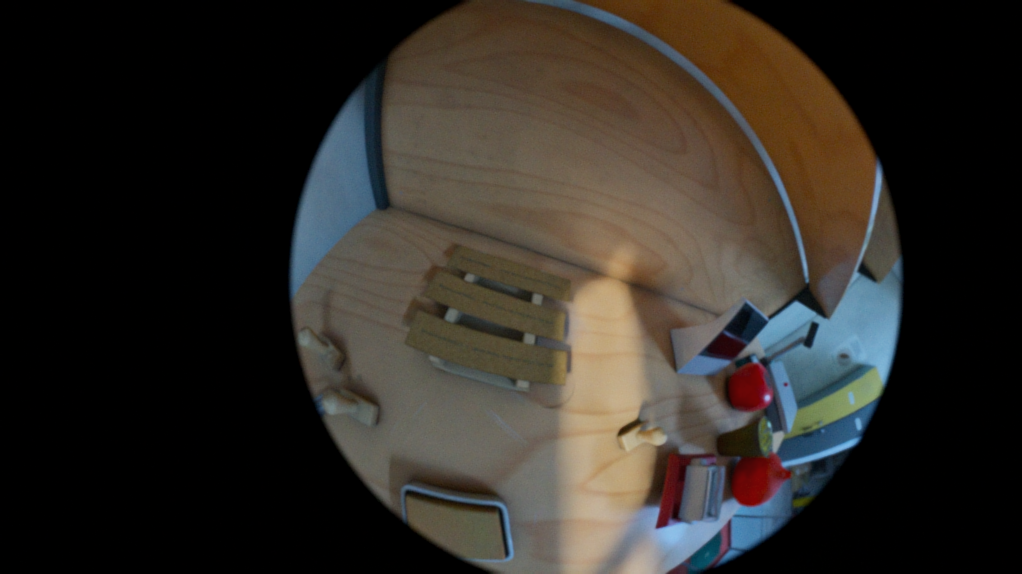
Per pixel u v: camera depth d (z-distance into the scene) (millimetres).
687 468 149
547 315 257
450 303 189
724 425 286
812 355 1027
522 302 250
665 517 90
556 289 296
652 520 107
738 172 233
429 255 236
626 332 353
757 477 122
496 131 188
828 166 63
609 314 364
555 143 218
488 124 177
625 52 111
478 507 60
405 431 81
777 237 335
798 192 170
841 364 607
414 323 144
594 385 251
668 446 216
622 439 191
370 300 130
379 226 188
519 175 251
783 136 102
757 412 366
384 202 201
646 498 138
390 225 208
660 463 189
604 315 356
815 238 209
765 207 277
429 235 257
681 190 277
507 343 201
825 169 71
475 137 187
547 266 367
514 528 62
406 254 208
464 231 311
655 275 445
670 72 128
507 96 150
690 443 231
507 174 247
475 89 127
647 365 322
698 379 355
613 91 160
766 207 276
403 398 104
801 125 61
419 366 141
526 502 96
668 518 87
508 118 177
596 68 132
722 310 610
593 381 255
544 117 185
